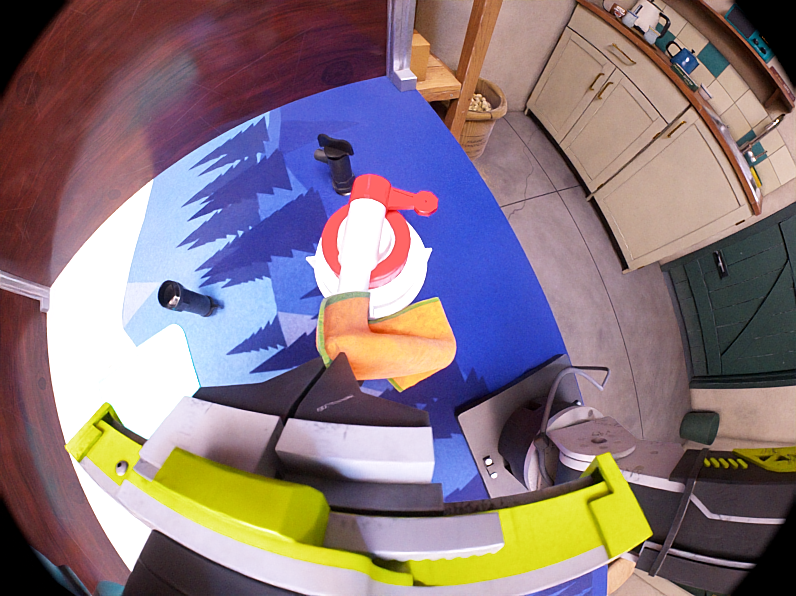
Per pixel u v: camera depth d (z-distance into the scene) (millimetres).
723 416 658
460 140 993
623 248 1035
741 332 592
